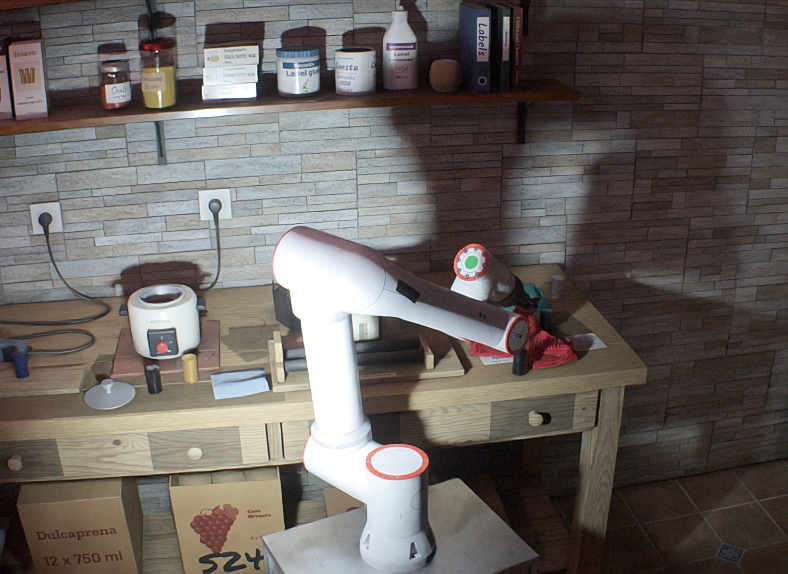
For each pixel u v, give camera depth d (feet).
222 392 6.206
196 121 7.453
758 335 9.384
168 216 7.715
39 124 6.555
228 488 7.150
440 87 7.180
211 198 7.687
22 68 6.543
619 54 7.887
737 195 8.681
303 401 6.191
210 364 6.626
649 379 9.318
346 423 5.471
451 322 5.248
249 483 7.166
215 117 7.470
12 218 7.443
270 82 7.446
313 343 5.226
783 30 8.085
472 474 9.350
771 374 9.646
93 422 5.944
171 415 6.031
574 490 9.702
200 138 7.510
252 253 7.991
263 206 7.850
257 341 7.040
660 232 8.659
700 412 9.643
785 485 9.674
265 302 7.729
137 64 7.173
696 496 9.592
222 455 6.317
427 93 7.172
